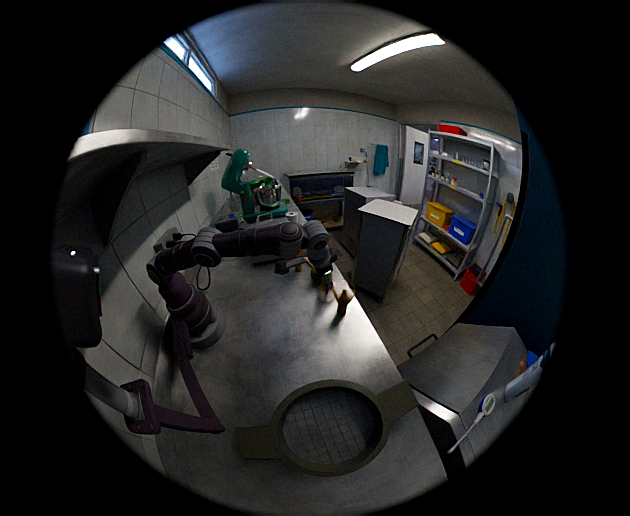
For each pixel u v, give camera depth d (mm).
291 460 130
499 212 922
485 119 508
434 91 821
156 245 386
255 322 465
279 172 2364
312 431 217
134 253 283
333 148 2320
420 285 1656
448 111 1006
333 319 465
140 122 180
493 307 399
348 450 167
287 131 1995
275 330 443
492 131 520
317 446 184
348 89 1587
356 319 457
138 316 254
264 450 145
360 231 1305
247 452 134
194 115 593
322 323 456
